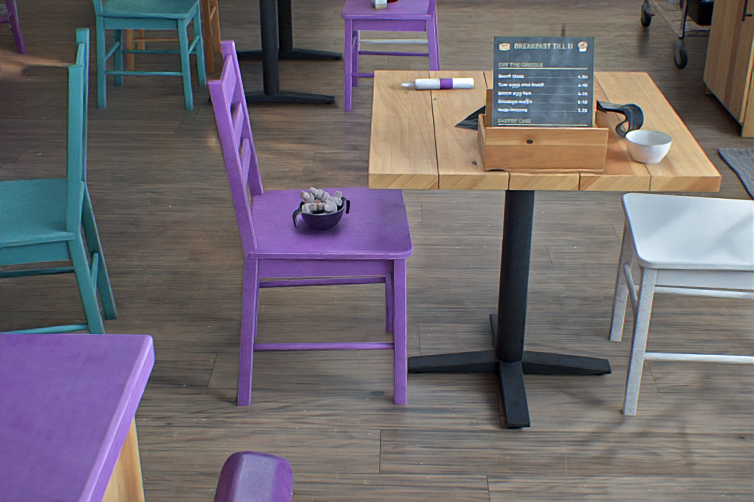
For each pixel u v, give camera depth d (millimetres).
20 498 831
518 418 2711
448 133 2518
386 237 2675
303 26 6329
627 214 2808
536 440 2673
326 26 6331
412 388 2881
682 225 2744
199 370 2958
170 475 2544
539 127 2301
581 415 2770
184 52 4828
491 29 6280
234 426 2722
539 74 2296
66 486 844
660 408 2800
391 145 2445
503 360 2907
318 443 2659
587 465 2583
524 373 2949
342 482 2523
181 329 3158
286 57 5681
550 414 2774
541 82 2296
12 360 1011
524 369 2922
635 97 2766
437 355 2966
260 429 2711
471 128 2544
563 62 2294
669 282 2617
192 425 2726
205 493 2485
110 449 900
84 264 2744
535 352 2956
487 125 2377
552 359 2933
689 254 2594
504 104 2299
